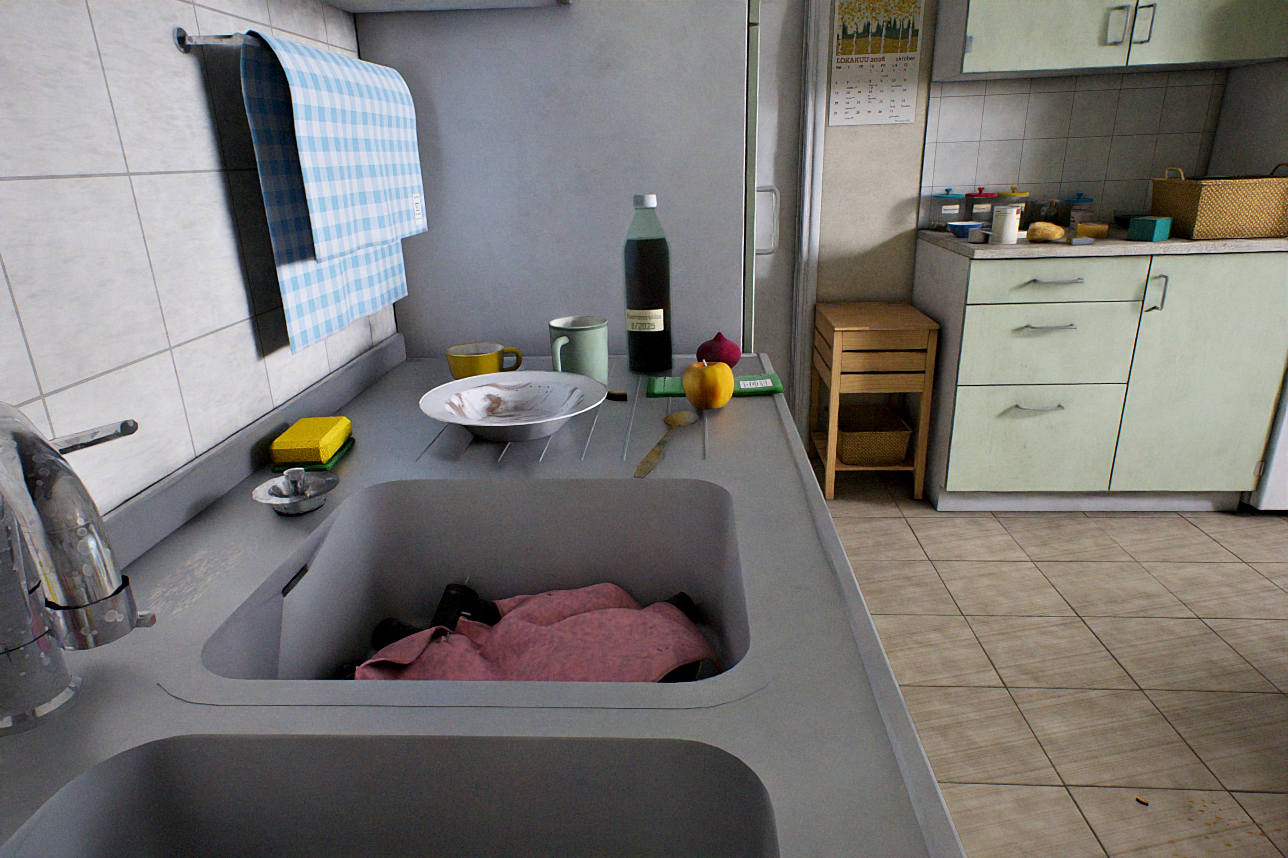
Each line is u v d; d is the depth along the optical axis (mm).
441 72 1162
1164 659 1948
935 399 2755
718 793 441
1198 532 2559
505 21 1135
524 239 1235
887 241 2979
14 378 560
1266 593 2215
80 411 619
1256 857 1419
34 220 579
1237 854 1425
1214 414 2523
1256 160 2600
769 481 776
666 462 831
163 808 465
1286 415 2492
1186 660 1943
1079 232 2544
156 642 547
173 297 730
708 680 488
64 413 604
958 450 2608
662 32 1129
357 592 777
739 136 1168
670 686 484
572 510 804
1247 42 2418
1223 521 2625
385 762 455
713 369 966
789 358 3207
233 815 471
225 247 812
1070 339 2469
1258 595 2206
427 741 449
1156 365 2482
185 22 755
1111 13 2410
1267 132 2553
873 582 2316
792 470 801
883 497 2869
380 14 1141
